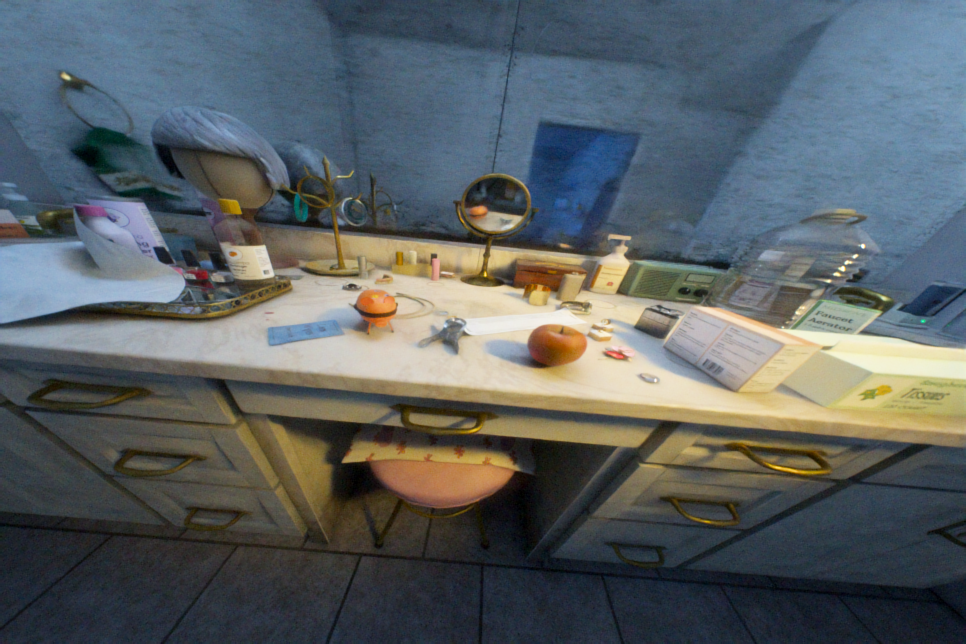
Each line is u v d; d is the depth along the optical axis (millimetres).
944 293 660
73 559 628
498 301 568
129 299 339
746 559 598
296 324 370
